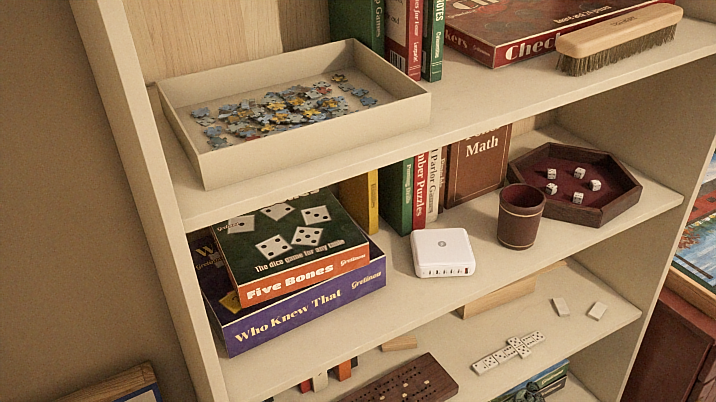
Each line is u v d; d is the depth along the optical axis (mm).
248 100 806
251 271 829
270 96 819
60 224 933
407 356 1248
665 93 1110
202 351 698
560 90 817
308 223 912
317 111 771
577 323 1309
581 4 978
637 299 1333
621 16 891
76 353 1074
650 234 1243
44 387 1077
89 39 663
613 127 1239
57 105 841
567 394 1579
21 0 757
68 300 1010
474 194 1148
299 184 658
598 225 1065
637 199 1117
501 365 1224
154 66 857
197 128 755
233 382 827
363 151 705
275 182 657
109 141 904
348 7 872
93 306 1040
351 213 1118
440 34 813
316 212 934
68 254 966
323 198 964
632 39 869
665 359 1397
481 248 1038
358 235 885
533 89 822
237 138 732
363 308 931
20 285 953
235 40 897
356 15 858
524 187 1027
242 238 887
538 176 1198
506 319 1323
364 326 901
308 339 884
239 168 651
